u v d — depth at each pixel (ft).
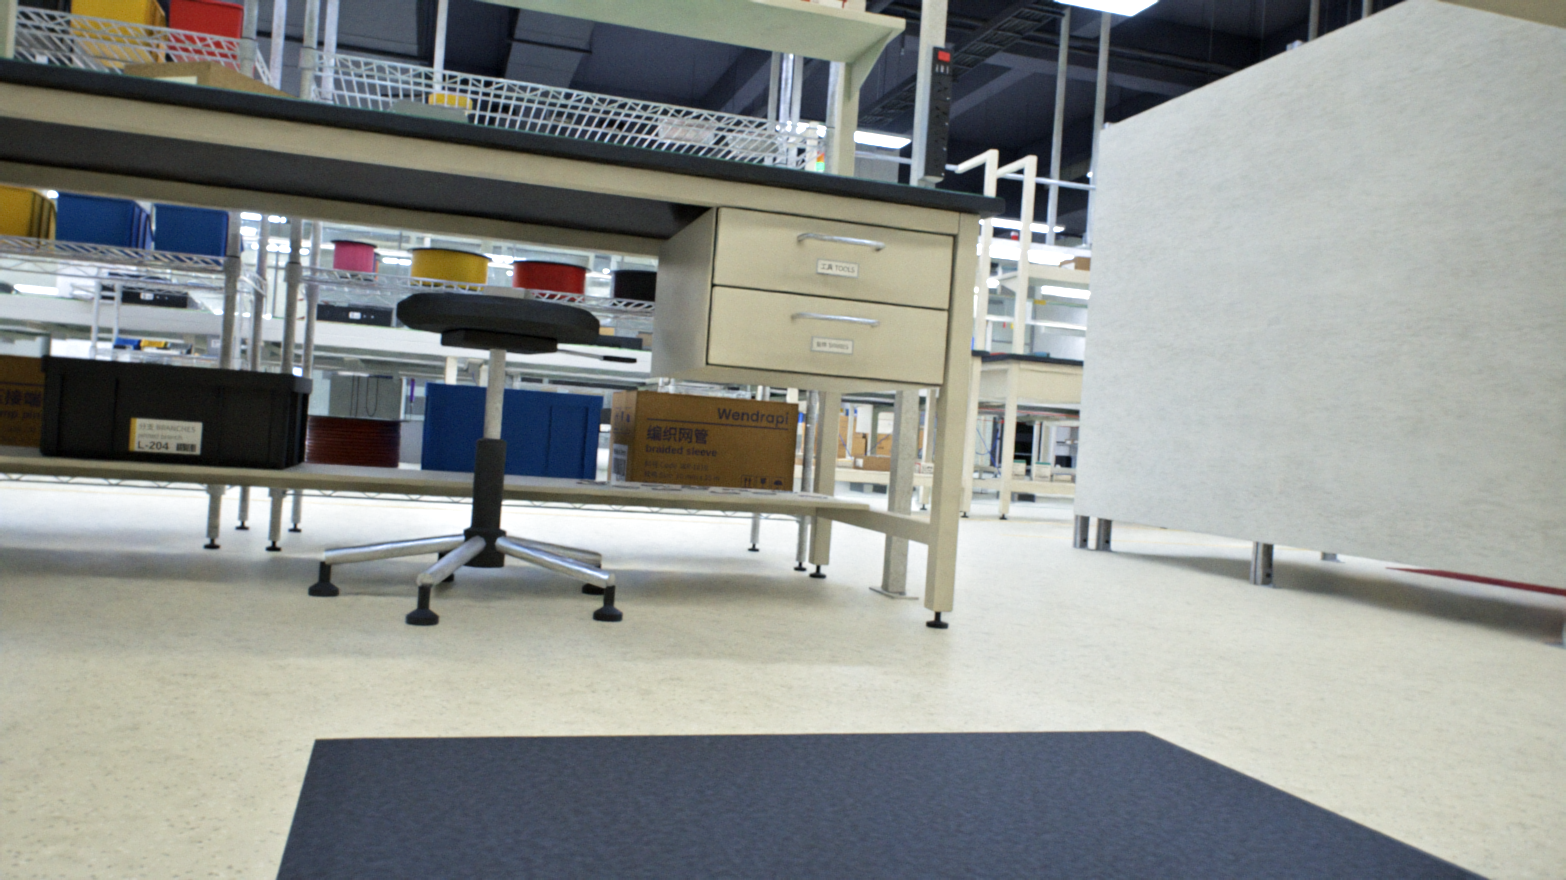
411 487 7.819
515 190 6.907
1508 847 3.297
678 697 4.435
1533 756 4.461
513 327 5.982
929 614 7.168
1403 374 9.063
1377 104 9.507
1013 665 5.620
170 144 6.317
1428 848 3.236
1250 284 10.841
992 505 23.405
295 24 30.047
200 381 6.559
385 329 22.293
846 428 45.518
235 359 20.005
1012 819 3.127
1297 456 10.103
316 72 8.445
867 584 8.499
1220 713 4.845
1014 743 3.958
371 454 8.592
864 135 34.843
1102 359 13.147
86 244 7.608
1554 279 7.893
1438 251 8.826
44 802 2.830
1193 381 11.552
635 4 7.844
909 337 6.542
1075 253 27.774
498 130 5.776
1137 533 17.284
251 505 11.433
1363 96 9.659
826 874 2.632
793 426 9.200
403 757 3.299
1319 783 3.844
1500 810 3.673
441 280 8.246
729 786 3.243
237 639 4.935
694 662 5.138
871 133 34.394
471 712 3.988
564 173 5.968
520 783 3.137
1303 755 4.216
